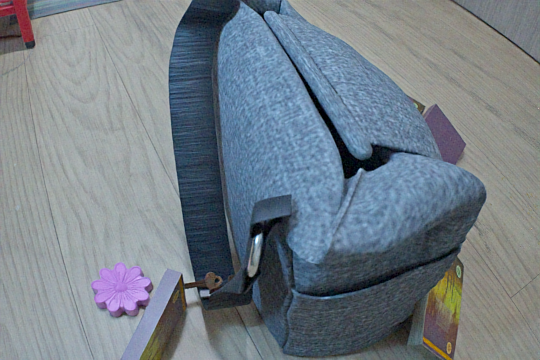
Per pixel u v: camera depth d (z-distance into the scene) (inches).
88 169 28.09
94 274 22.68
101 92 33.83
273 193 13.68
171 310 18.30
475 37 41.89
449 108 32.36
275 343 19.73
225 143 19.49
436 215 9.60
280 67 15.83
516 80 36.01
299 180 12.61
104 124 31.15
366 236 9.14
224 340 19.96
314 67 14.87
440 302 18.32
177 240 24.24
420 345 16.18
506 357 17.41
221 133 20.33
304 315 14.50
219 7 18.86
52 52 38.51
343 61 15.70
